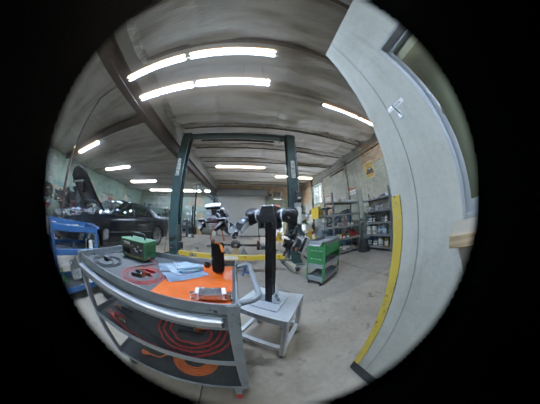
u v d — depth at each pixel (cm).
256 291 38.7
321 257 186.5
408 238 30.4
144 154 355.8
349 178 507.4
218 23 81.5
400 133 33.8
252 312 68.4
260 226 94.1
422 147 23.3
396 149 38.2
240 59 164.6
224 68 181.1
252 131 402.3
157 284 34.2
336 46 53.1
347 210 477.4
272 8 59.0
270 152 531.9
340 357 31.7
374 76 36.5
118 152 299.2
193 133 385.4
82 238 74.5
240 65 177.8
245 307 74.4
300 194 319.7
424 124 19.1
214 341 33.9
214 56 151.7
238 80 159.7
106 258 29.5
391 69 23.1
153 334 23.0
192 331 36.6
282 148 503.7
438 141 14.2
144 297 22.7
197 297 31.9
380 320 26.3
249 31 106.3
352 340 45.2
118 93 102.4
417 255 23.3
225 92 245.6
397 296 25.1
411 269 24.0
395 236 37.8
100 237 133.0
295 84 222.5
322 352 44.1
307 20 73.8
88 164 273.4
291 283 199.0
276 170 746.2
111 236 166.9
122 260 39.8
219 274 59.3
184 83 145.3
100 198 427.2
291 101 265.1
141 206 332.3
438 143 14.5
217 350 28.4
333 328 70.9
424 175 24.2
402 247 32.7
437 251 13.5
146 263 49.9
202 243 570.0
